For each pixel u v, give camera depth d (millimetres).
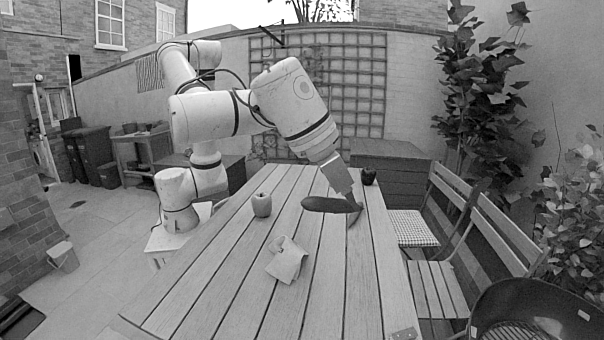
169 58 548
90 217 1878
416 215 1206
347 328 373
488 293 387
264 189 1049
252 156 2108
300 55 1982
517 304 372
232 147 2575
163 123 2627
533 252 400
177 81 432
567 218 436
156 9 5307
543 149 791
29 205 942
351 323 384
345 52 1972
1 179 756
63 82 2656
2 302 634
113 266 1274
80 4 2968
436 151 2117
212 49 746
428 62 1824
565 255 438
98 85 2691
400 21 5025
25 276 853
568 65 580
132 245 1554
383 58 1916
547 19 638
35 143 2899
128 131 2527
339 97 2122
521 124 875
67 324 736
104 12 3625
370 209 854
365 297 450
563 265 460
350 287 484
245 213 832
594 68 458
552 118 719
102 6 3512
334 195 984
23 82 1951
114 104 2744
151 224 1903
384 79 1989
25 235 896
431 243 966
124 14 4236
